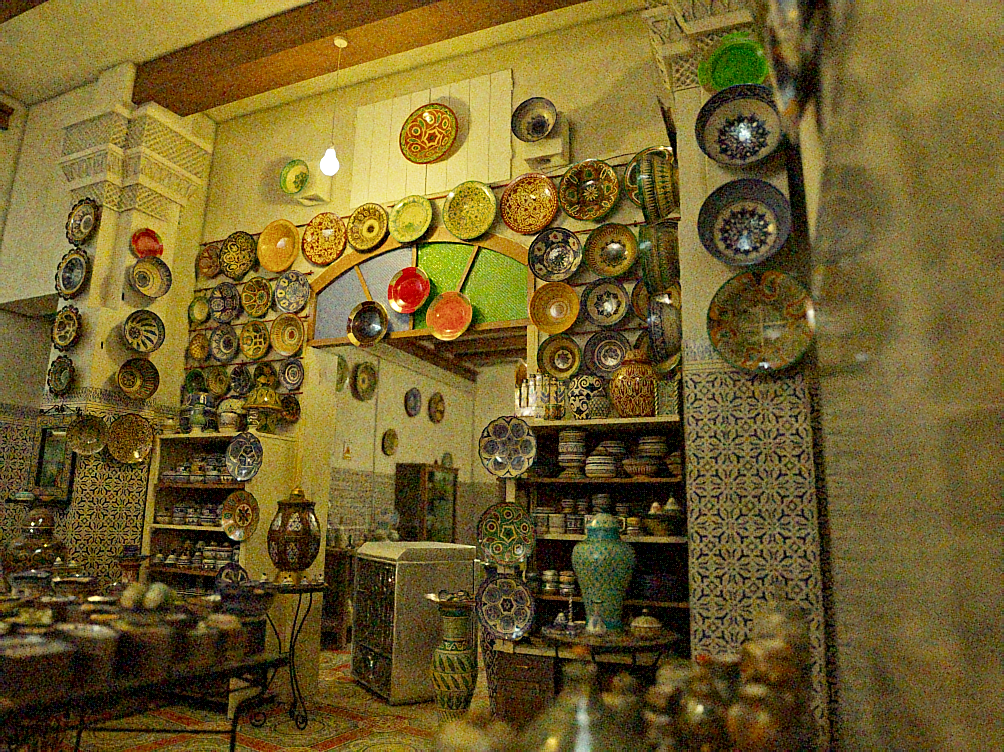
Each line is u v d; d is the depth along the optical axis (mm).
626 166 3882
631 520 3102
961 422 489
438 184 4356
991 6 358
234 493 3918
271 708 3914
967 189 433
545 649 3151
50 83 4795
